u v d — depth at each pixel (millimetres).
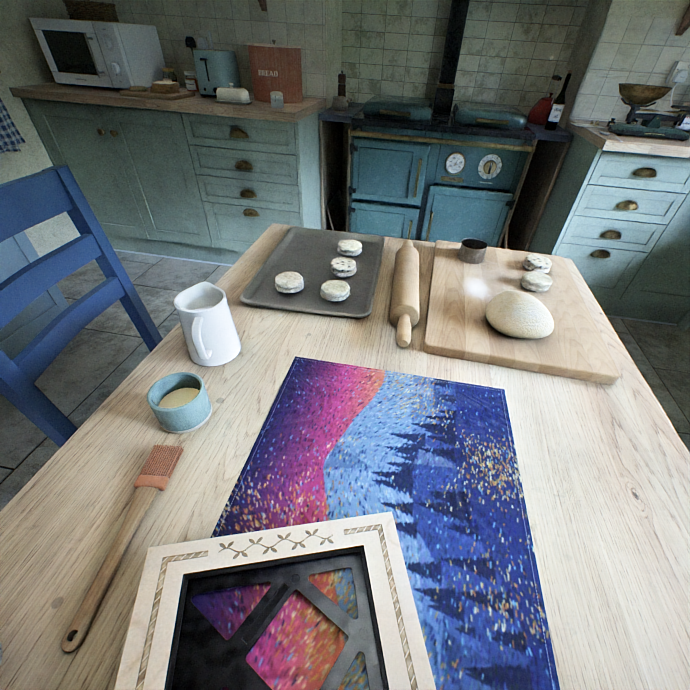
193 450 461
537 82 2192
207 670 296
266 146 1809
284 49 1717
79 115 1868
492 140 1904
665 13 1661
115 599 337
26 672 296
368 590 340
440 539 393
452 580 363
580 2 1945
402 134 1957
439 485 441
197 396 462
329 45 1997
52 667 299
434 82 2277
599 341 644
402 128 1918
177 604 316
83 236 804
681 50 1724
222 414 507
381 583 339
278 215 2040
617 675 314
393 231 2275
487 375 595
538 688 305
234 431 486
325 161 2214
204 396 477
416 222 2216
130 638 297
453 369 602
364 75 2315
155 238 2287
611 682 310
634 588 367
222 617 330
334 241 954
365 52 2239
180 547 351
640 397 574
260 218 2072
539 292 765
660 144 1502
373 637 320
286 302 725
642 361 1863
